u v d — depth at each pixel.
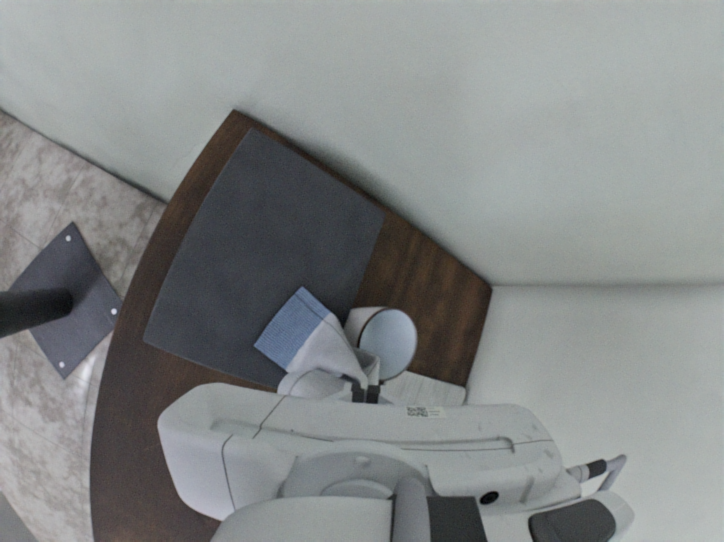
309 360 0.262
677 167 0.132
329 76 0.235
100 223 0.791
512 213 0.338
